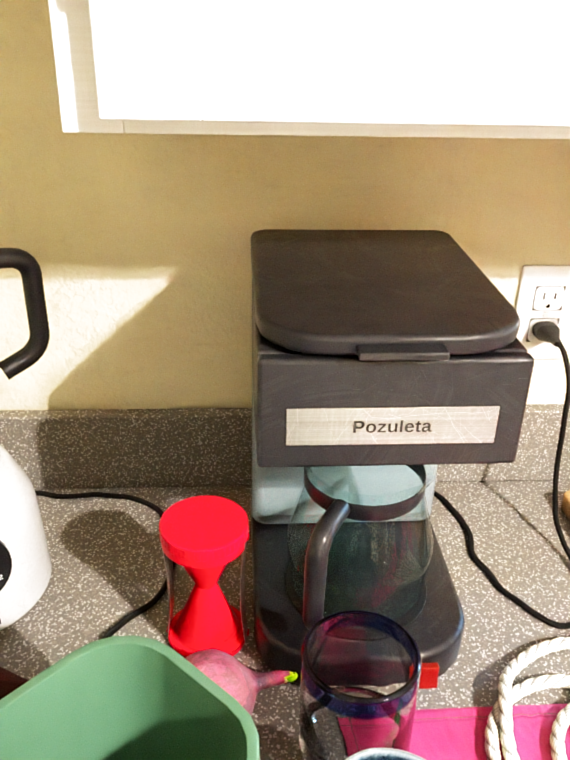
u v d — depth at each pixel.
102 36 0.402
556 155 0.769
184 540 0.615
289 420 0.517
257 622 0.660
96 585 0.752
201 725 0.467
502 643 0.696
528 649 0.677
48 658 0.669
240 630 0.693
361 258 0.634
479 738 0.606
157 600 0.730
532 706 0.634
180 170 0.752
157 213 0.771
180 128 0.445
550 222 0.802
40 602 0.729
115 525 0.837
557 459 0.813
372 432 0.525
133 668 0.489
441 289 0.571
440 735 0.607
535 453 0.914
